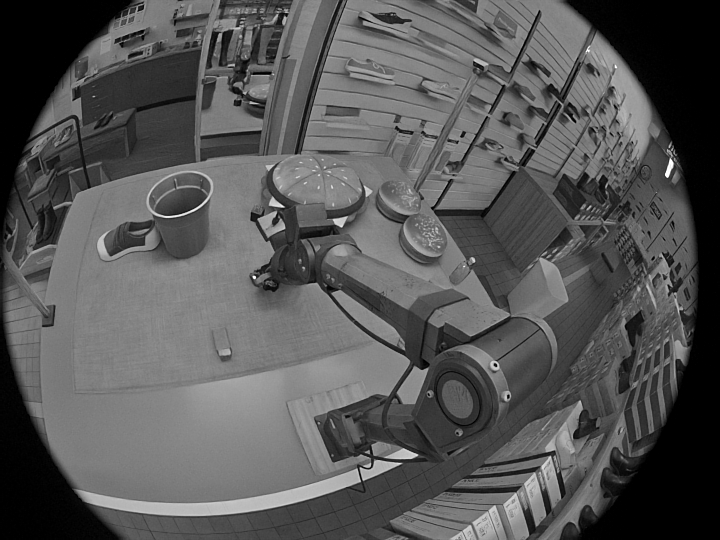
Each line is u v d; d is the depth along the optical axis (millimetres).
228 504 338
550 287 1974
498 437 1458
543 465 790
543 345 151
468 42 1087
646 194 4136
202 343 514
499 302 2189
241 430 441
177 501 297
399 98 1393
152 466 322
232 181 809
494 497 775
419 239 761
